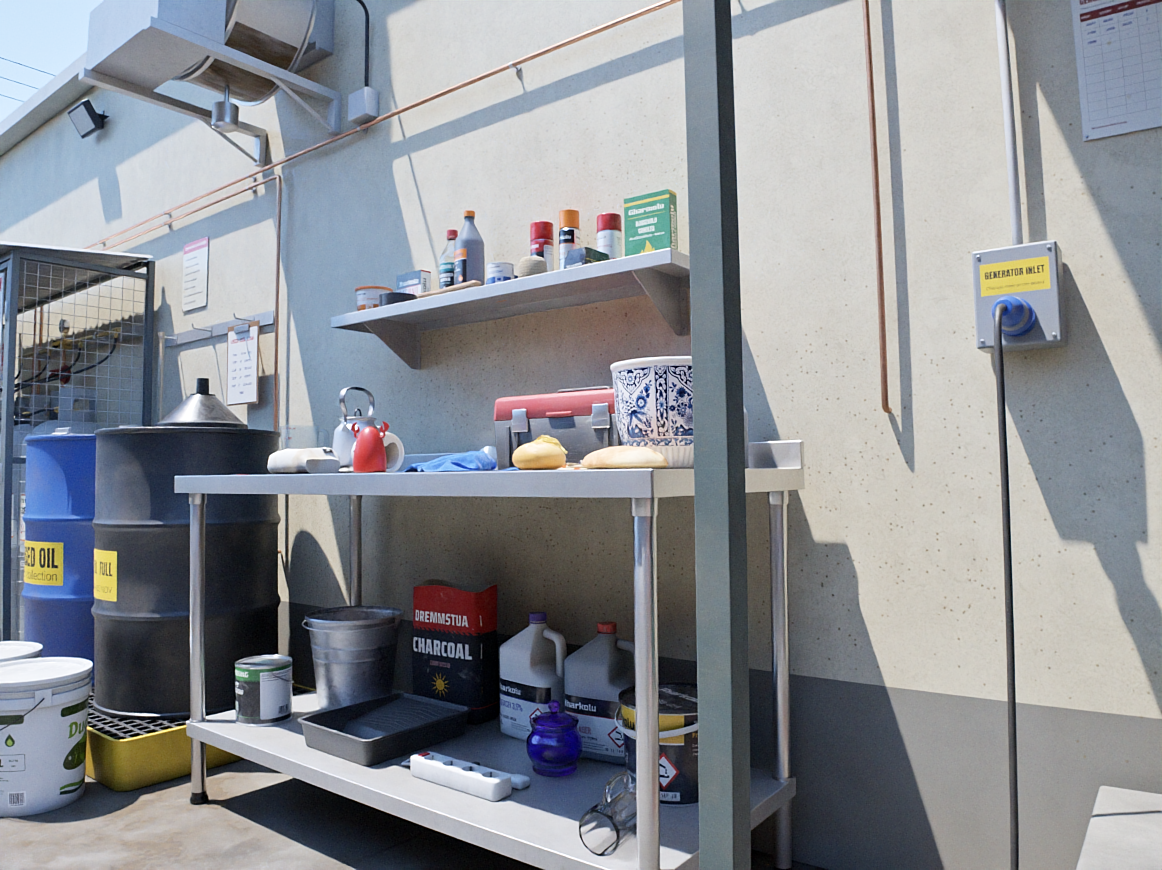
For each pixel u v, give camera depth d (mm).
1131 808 1317
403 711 2125
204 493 2211
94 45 2670
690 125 869
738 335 860
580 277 1937
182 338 3542
